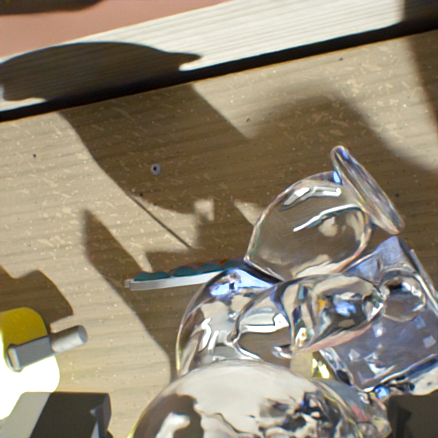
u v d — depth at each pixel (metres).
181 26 0.328
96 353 0.422
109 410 0.113
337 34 0.379
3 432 0.099
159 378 0.410
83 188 0.425
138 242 0.414
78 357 0.425
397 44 0.371
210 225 0.401
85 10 0.280
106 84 0.418
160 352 0.410
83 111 0.426
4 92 0.403
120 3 0.278
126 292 0.416
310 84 0.385
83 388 0.424
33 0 0.262
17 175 0.439
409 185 0.369
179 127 0.407
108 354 0.419
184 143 0.406
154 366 0.411
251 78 0.394
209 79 0.402
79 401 0.107
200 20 0.323
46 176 0.433
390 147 0.372
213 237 0.400
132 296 0.415
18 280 0.438
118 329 0.418
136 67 0.389
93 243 0.423
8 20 0.279
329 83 0.381
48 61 0.354
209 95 0.402
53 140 0.432
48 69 0.369
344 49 0.414
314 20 0.348
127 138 0.417
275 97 0.390
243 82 0.396
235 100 0.397
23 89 0.402
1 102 0.426
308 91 0.385
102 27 0.304
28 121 0.437
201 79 0.438
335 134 0.380
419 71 0.367
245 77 0.395
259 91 0.393
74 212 0.427
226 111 0.399
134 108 0.416
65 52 0.343
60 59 0.354
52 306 0.431
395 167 0.371
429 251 0.365
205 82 0.403
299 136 0.386
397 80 0.371
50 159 0.432
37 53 0.339
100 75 0.395
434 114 0.365
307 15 0.338
